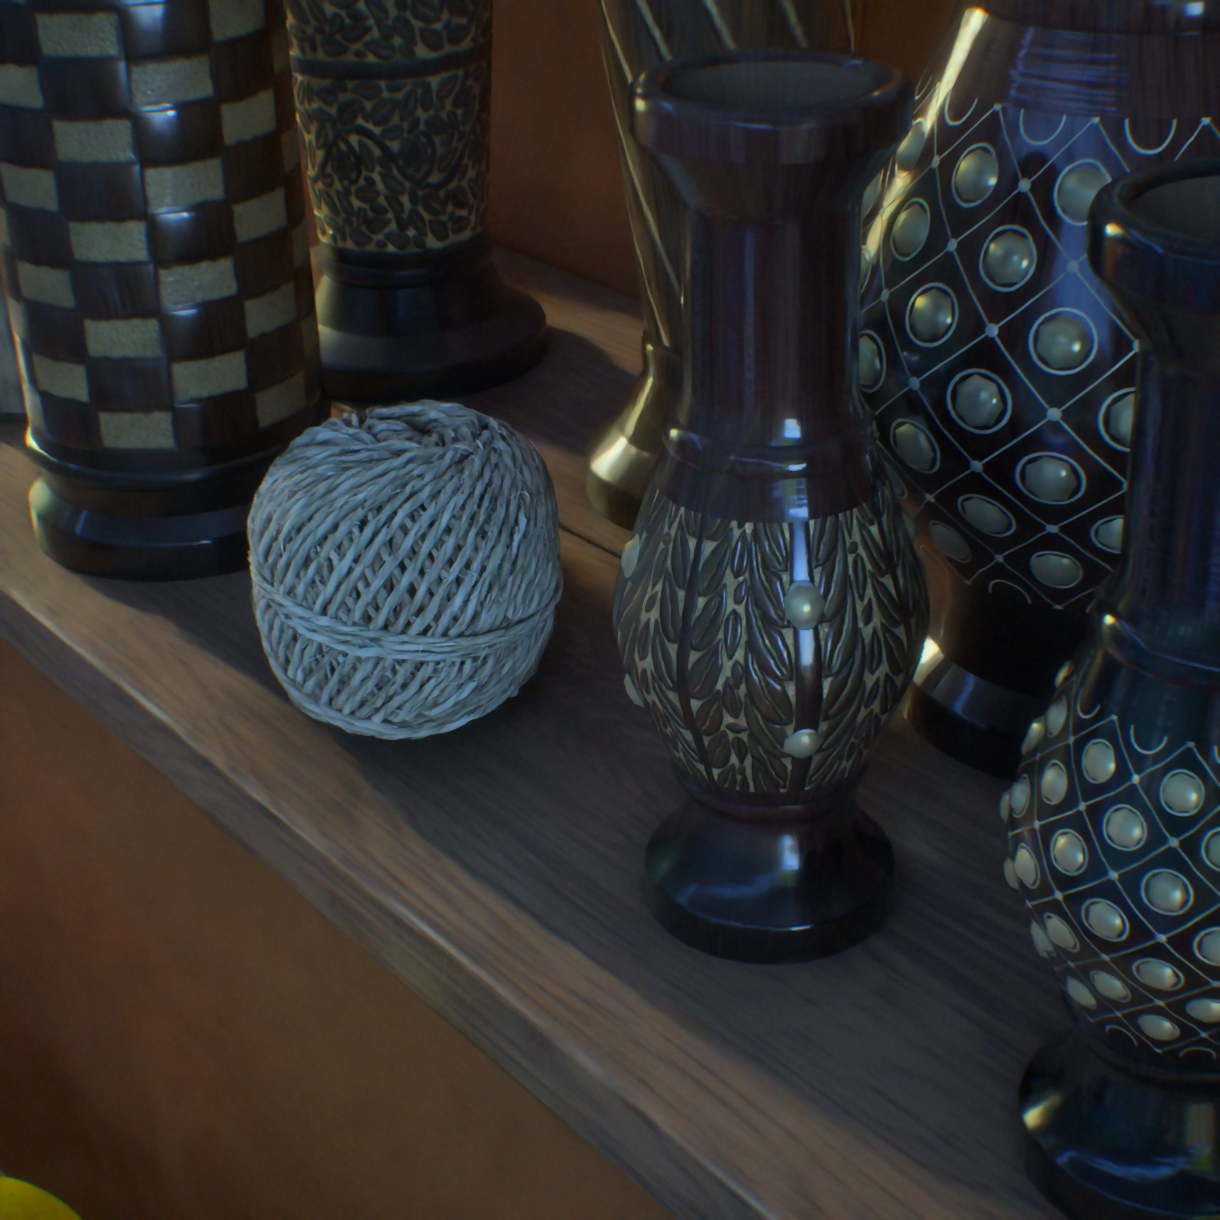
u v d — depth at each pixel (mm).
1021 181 434
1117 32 424
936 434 451
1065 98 429
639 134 378
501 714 537
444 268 732
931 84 460
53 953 696
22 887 700
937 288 447
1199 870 325
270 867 514
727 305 387
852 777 436
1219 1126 361
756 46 561
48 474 621
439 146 710
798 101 401
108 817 607
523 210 892
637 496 624
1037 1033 418
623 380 743
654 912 456
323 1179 559
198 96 558
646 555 415
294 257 604
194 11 549
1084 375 430
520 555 501
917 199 455
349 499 488
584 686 549
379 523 486
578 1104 422
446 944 451
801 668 403
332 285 744
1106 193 312
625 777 508
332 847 485
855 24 578
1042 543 458
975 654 504
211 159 567
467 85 708
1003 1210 375
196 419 595
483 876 473
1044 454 438
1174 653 322
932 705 512
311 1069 540
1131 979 338
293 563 494
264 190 584
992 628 497
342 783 510
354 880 476
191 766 535
